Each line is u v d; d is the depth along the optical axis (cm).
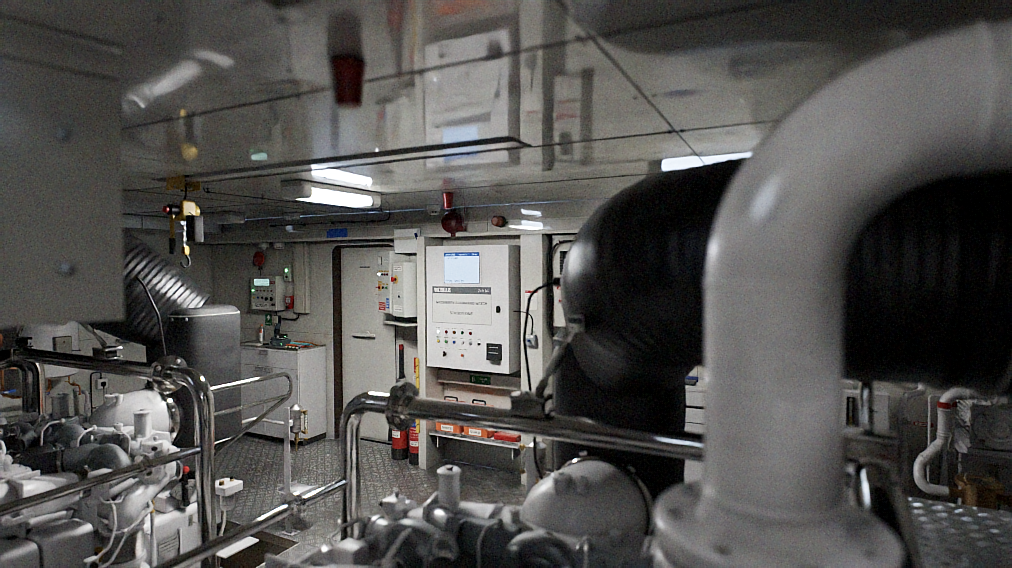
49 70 115.1
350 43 119.8
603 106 168.7
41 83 114.1
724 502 81.4
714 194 145.7
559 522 183.4
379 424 546.7
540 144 221.9
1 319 110.1
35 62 113.2
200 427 263.2
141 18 107.3
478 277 447.0
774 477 77.0
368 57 127.9
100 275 122.4
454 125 191.0
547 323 441.2
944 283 118.8
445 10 104.4
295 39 117.6
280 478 458.3
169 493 312.3
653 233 150.3
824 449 76.8
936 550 178.9
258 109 170.4
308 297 568.6
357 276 553.7
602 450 207.7
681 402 215.4
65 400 325.2
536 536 171.9
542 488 193.2
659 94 156.6
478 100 162.0
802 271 75.4
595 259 163.0
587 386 209.8
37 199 114.0
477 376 471.5
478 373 472.3
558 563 166.6
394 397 206.5
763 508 77.7
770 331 76.6
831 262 76.0
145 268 321.0
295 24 108.6
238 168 273.2
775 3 102.0
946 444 287.7
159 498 314.4
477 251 446.9
